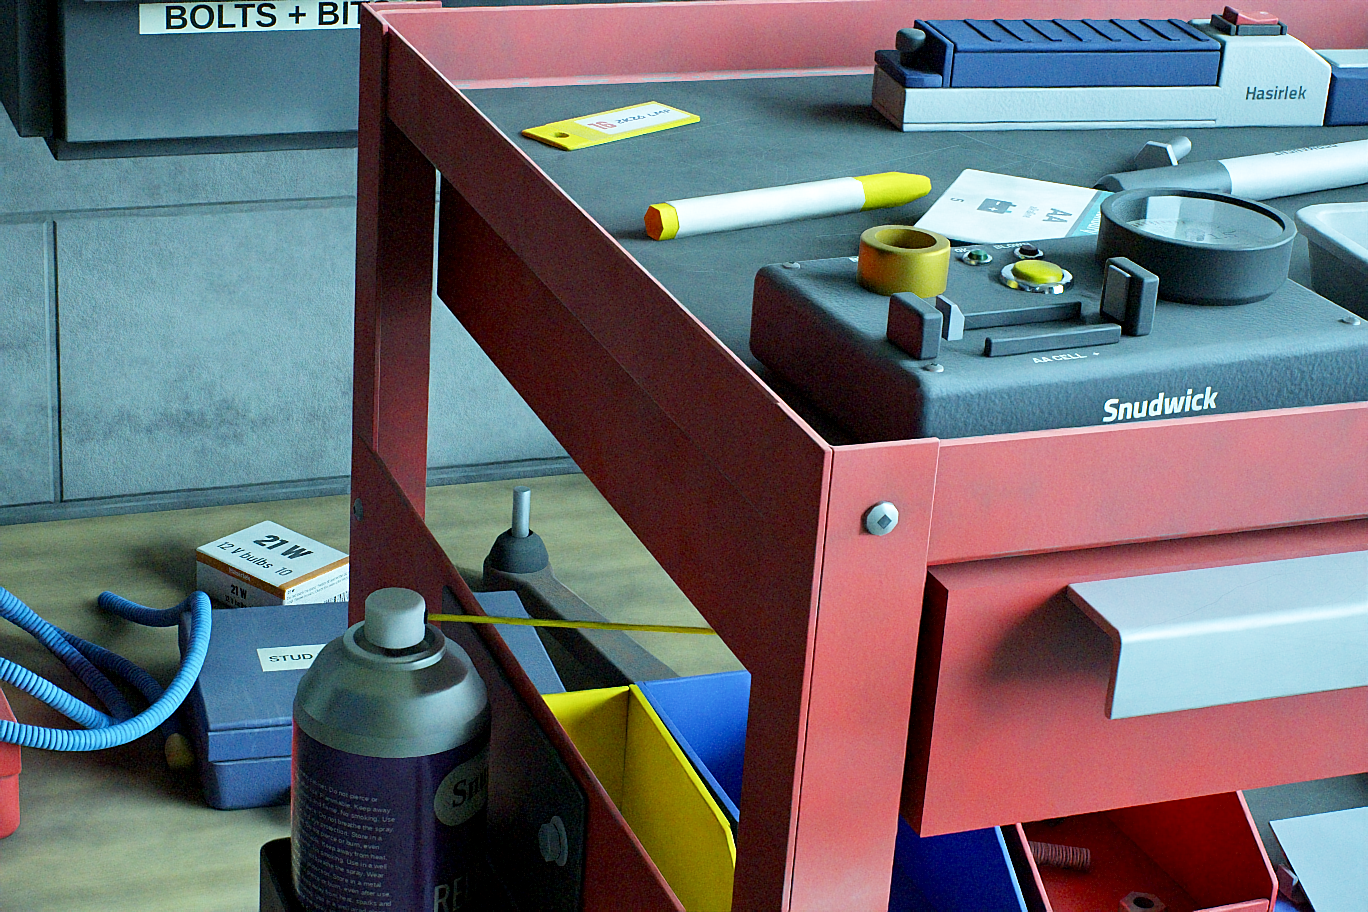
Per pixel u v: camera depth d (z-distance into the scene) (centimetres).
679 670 182.9
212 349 200.6
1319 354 73.5
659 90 103.4
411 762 84.5
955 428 69.2
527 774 87.1
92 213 193.3
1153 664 66.0
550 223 82.2
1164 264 74.6
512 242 85.9
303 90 127.8
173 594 188.4
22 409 197.2
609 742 113.8
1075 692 69.2
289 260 200.1
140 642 181.5
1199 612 66.7
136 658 179.4
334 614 173.5
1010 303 74.1
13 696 173.6
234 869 156.6
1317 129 104.5
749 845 70.3
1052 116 101.6
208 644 168.6
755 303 76.0
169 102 125.7
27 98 125.1
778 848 68.5
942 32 100.9
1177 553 69.4
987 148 99.1
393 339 105.4
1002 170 96.7
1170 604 67.0
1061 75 101.0
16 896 152.6
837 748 67.3
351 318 203.7
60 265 194.0
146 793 163.7
